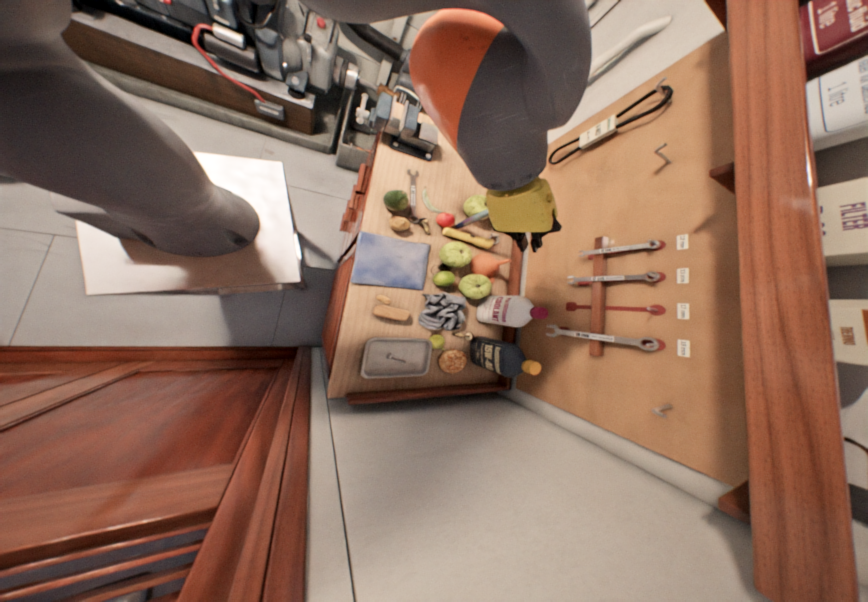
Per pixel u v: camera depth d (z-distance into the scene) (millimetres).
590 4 825
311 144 1423
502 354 670
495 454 495
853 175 349
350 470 415
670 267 497
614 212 618
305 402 646
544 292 756
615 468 481
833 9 315
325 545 286
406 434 544
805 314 249
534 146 286
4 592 273
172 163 303
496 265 801
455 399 775
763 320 271
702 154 489
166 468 479
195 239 527
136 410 686
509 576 269
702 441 413
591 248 652
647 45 645
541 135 279
